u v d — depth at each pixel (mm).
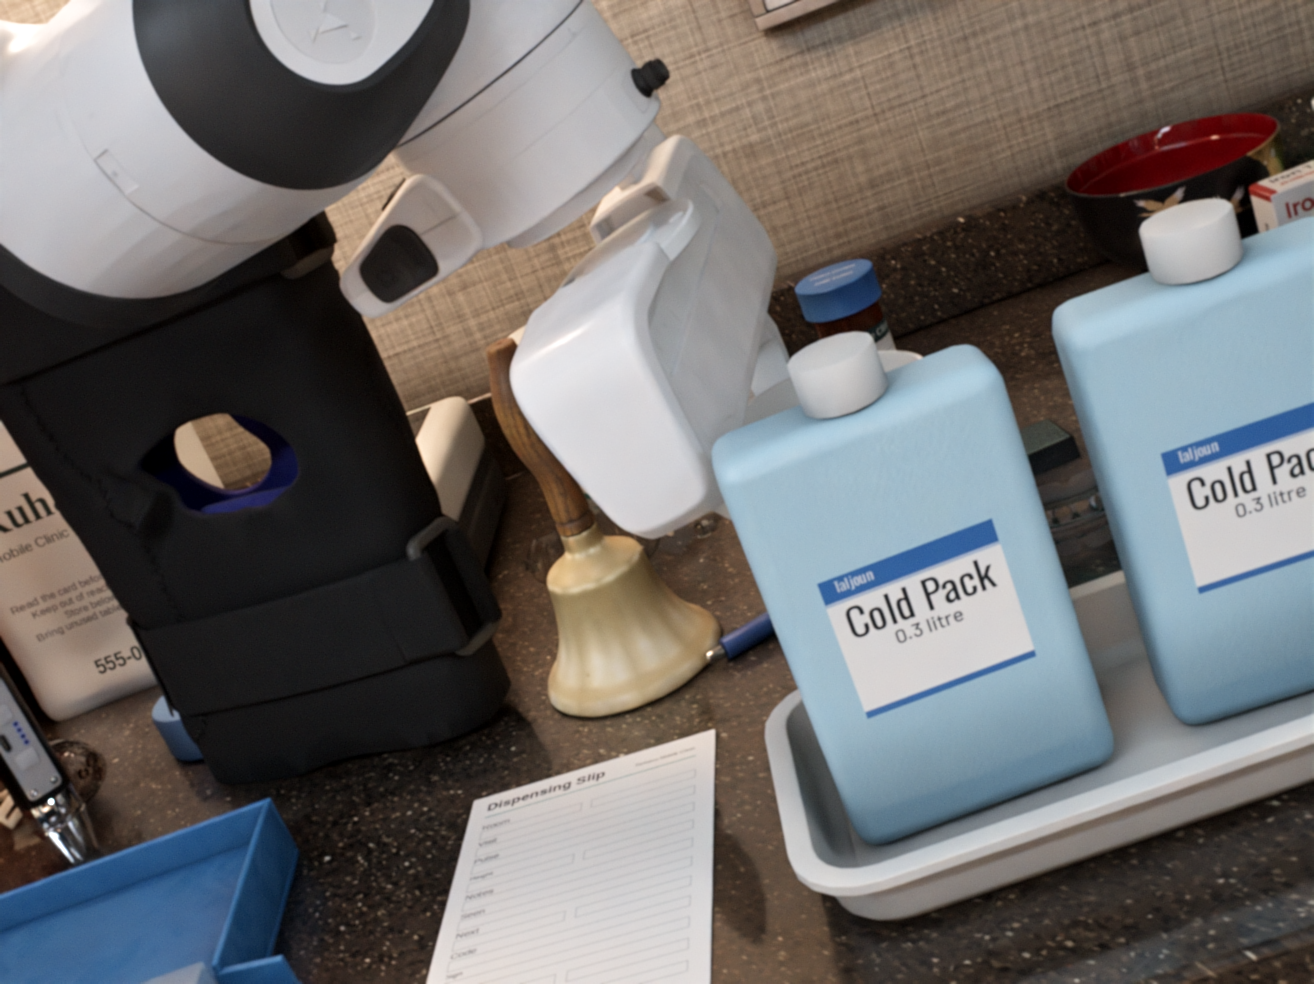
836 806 542
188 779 763
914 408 456
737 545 773
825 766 563
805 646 479
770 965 484
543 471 656
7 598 866
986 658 484
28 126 469
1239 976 419
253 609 676
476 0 497
